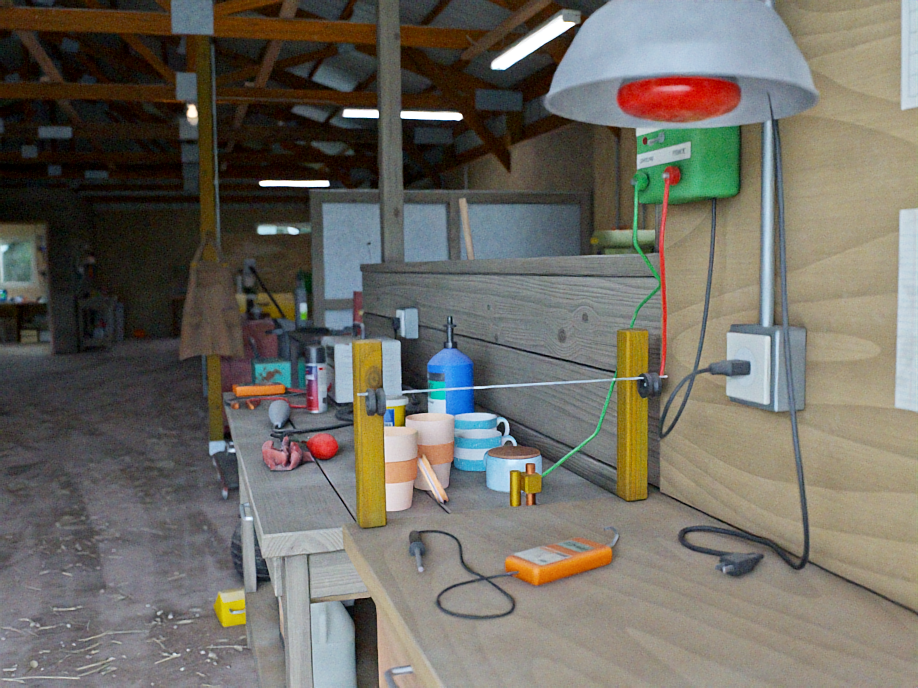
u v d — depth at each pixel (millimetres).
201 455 6121
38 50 6675
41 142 16823
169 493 5084
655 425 1494
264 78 7951
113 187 17101
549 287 1909
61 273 13746
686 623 916
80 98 7926
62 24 5639
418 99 8812
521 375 2098
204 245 5964
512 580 1055
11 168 16674
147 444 6532
